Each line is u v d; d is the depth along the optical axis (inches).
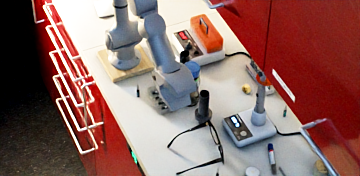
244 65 106.81
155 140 97.38
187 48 105.81
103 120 110.24
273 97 102.76
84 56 107.60
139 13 92.54
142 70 105.01
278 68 73.53
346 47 61.42
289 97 73.12
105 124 109.79
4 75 155.44
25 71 156.31
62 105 136.92
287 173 94.14
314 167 93.96
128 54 104.30
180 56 101.04
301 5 66.12
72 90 124.80
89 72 109.81
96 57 107.43
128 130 98.43
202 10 114.60
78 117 126.55
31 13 139.48
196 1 115.99
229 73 105.70
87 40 109.76
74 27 111.60
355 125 63.52
